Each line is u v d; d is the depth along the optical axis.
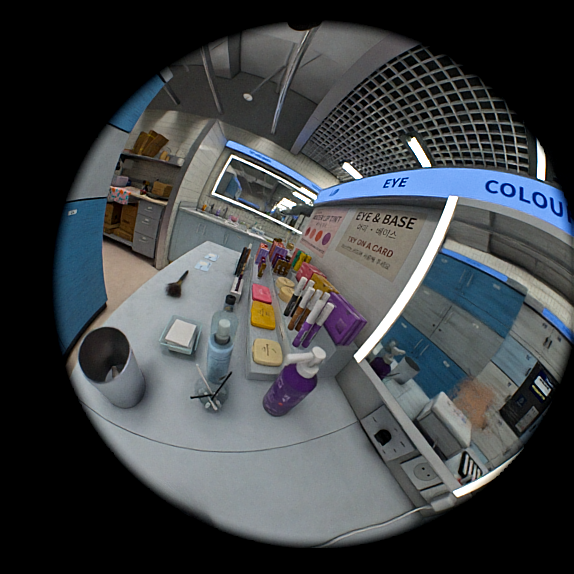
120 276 0.696
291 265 0.639
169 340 0.164
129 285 0.753
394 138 0.811
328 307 0.275
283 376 0.168
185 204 1.303
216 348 0.156
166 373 0.135
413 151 0.822
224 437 0.111
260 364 0.248
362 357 0.237
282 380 0.167
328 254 0.587
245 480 0.063
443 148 0.723
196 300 0.328
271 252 0.857
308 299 0.314
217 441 0.100
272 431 0.158
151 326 0.174
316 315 0.269
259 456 0.108
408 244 0.294
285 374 0.168
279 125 1.483
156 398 0.090
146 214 0.917
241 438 0.124
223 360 0.166
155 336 0.167
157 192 0.945
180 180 0.958
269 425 0.166
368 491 0.072
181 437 0.071
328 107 0.696
